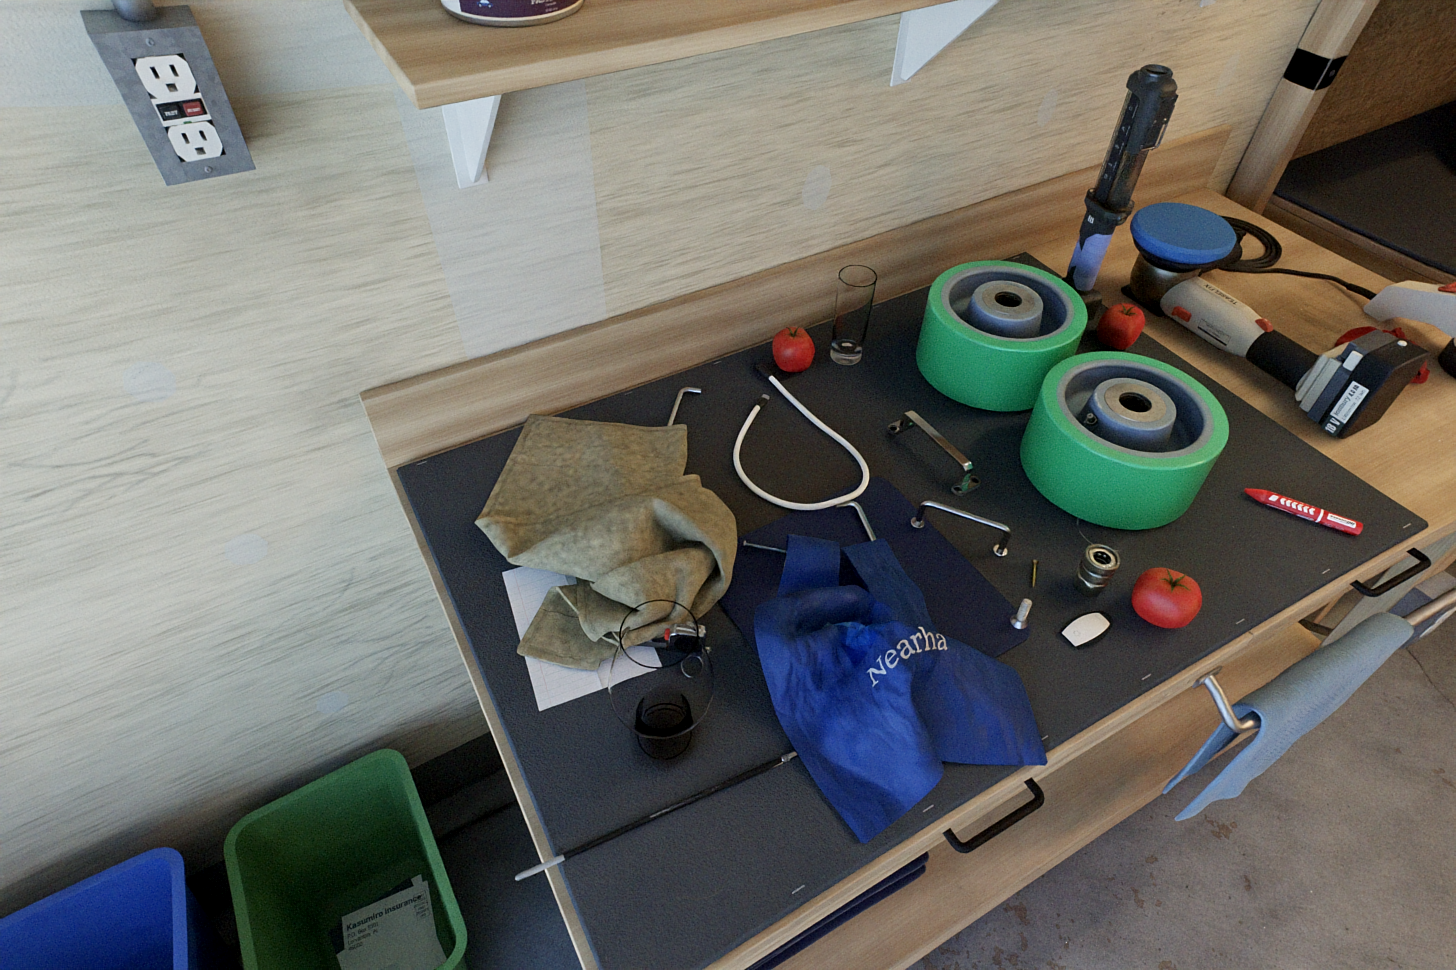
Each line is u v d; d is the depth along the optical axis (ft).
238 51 2.530
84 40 2.371
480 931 4.971
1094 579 3.100
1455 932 5.179
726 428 3.766
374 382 3.402
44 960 4.140
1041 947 4.982
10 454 2.922
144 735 3.950
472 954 4.892
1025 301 3.816
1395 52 5.550
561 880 2.511
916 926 4.356
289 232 2.902
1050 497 3.467
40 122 2.433
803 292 4.185
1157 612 3.023
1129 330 4.073
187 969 3.781
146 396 3.007
